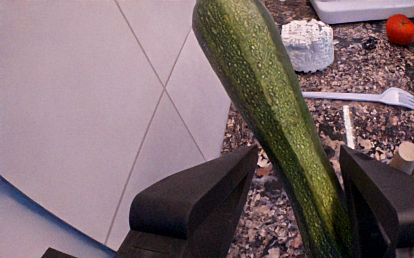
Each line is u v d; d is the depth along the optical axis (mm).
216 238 108
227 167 108
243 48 116
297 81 123
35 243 121
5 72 101
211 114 338
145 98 208
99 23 160
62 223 141
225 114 390
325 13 517
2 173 99
